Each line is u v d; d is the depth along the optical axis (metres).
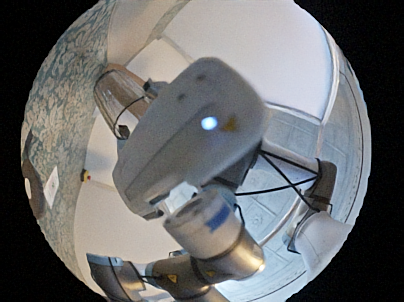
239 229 0.063
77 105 0.139
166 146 0.072
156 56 0.450
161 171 0.075
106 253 0.152
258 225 1.293
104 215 0.365
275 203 1.277
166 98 0.067
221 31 0.244
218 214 0.062
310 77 0.151
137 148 0.082
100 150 0.486
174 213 0.091
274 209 1.243
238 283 0.597
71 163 0.196
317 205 0.057
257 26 0.126
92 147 0.439
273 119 1.844
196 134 0.063
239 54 0.346
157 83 0.081
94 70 0.127
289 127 1.522
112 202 0.509
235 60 0.405
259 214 1.390
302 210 0.083
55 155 0.073
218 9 0.111
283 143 1.553
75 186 0.248
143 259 0.268
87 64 0.077
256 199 1.559
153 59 0.452
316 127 1.009
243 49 0.299
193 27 0.266
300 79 0.213
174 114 0.065
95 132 0.427
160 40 0.391
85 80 0.114
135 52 0.314
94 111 0.310
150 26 0.167
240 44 0.277
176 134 0.068
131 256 0.243
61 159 0.110
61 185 0.100
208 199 0.076
